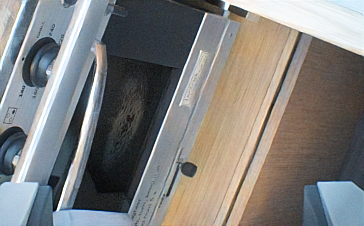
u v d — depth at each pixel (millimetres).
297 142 1260
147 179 1050
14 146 790
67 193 837
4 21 786
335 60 1270
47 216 143
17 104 798
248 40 1206
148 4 919
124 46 910
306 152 1308
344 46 582
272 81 1184
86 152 843
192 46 1028
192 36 1019
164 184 1095
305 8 595
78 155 836
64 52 713
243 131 1196
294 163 1282
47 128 722
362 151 1495
